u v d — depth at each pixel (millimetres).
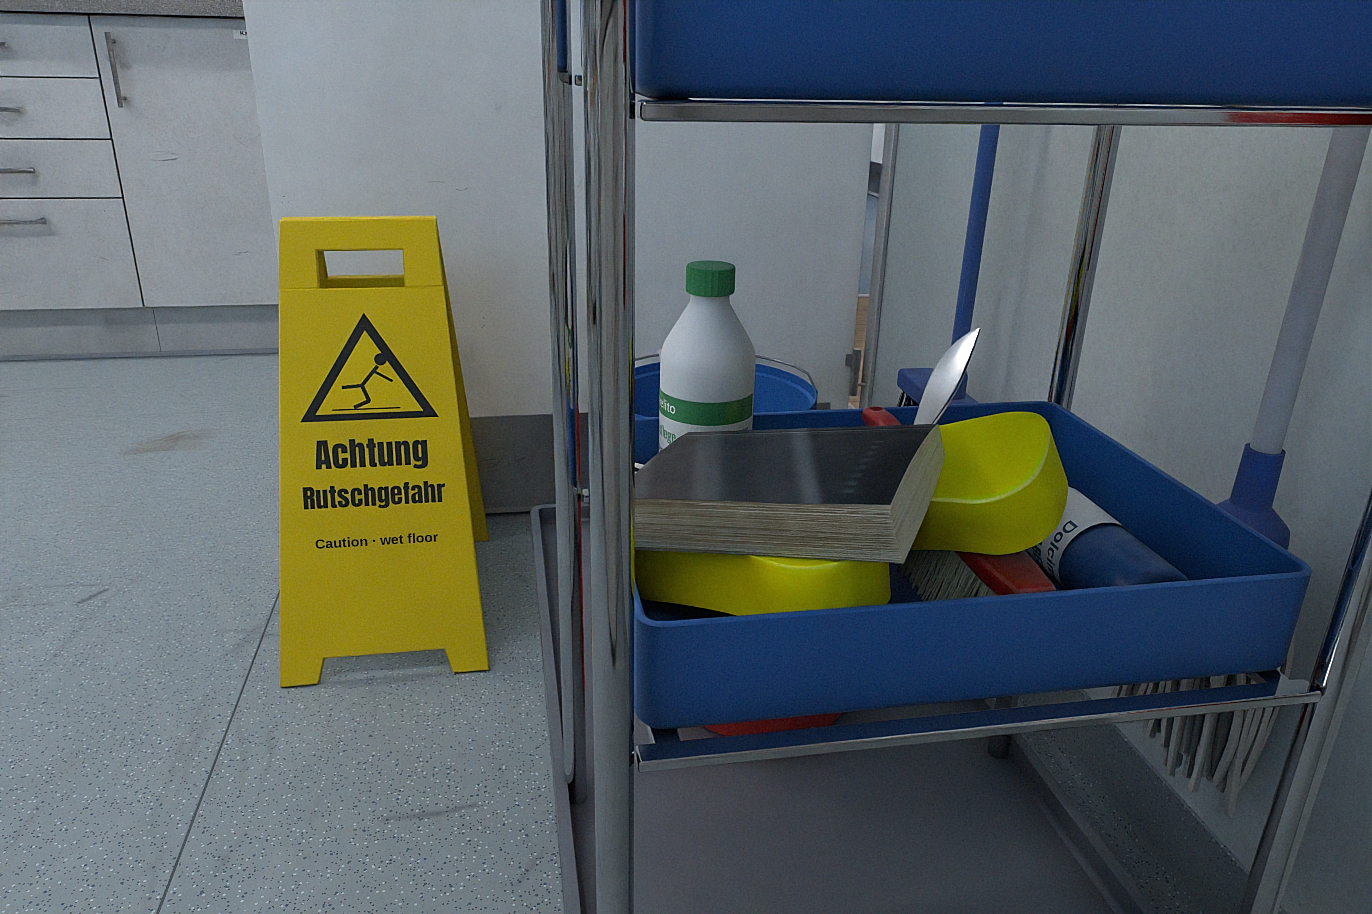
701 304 703
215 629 1489
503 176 1629
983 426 634
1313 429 851
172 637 1467
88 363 2665
